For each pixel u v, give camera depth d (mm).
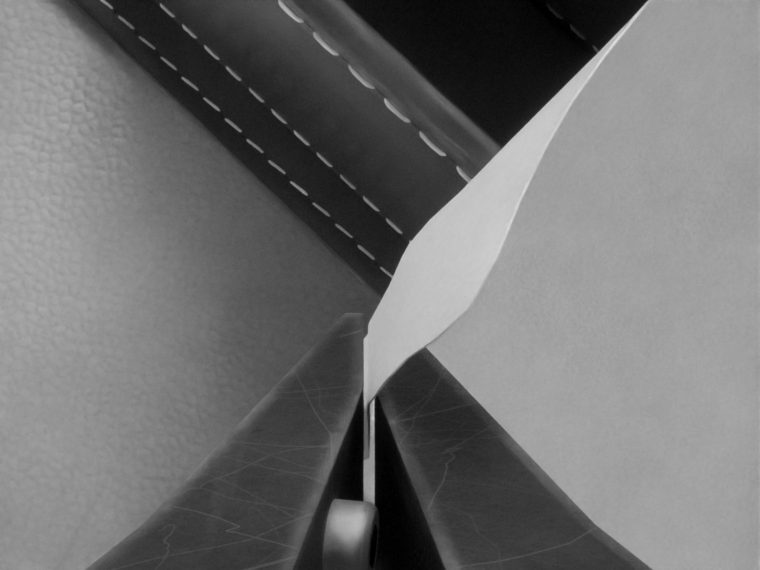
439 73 254
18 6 266
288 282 256
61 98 263
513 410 168
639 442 179
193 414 254
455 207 113
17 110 263
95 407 255
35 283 258
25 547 251
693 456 183
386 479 108
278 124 257
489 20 255
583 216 152
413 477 97
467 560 87
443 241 108
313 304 256
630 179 153
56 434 254
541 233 150
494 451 101
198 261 258
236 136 257
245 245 258
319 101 200
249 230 258
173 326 256
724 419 183
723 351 178
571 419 172
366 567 98
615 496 181
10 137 263
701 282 170
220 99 258
